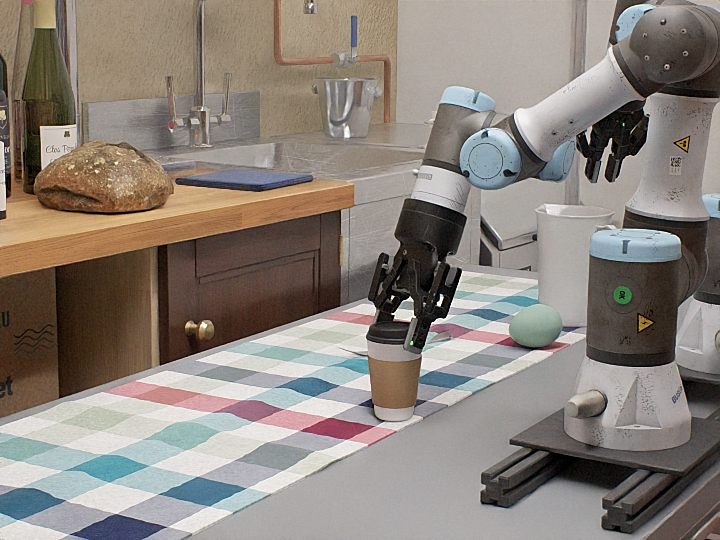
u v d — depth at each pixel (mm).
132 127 2697
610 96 1400
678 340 1723
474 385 1738
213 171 2398
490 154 1435
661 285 1375
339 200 2231
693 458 1360
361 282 2413
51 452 1464
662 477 1322
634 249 1365
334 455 1458
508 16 3295
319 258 2250
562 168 1544
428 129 3261
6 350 1904
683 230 1470
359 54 3347
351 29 3176
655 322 1379
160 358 1976
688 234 1473
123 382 1747
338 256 2291
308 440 1511
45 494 1330
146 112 2725
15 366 1919
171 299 1956
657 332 1383
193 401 1657
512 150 1429
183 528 1255
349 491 1363
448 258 2657
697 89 1445
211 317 2045
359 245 2395
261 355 1872
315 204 2177
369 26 3369
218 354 1879
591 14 3179
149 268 1947
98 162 1896
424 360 1859
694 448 1391
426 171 1579
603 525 1271
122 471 1403
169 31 2780
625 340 1383
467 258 2719
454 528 1270
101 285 2004
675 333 1405
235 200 2046
